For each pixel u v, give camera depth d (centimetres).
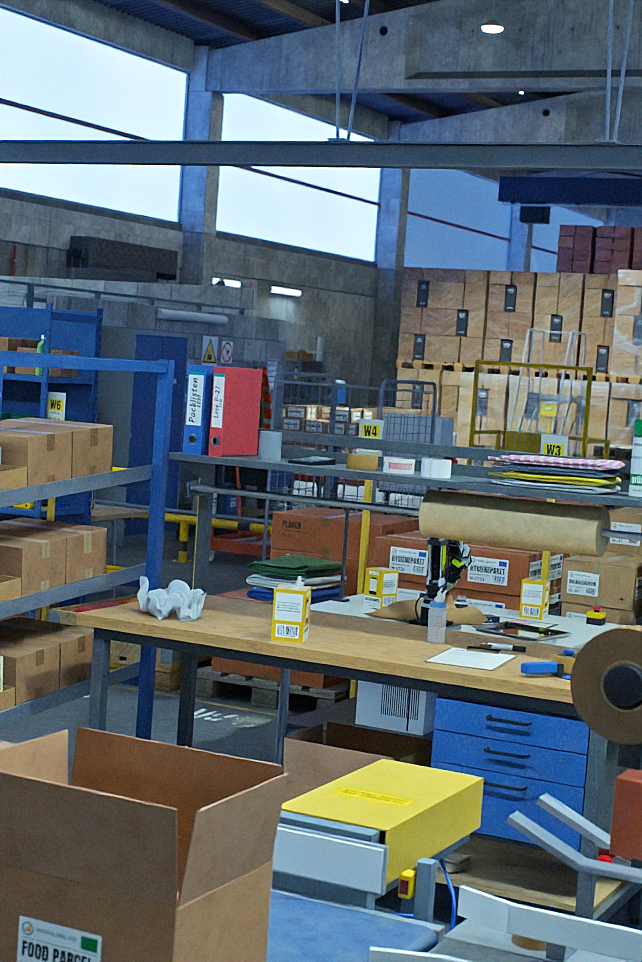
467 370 2878.5
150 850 241.8
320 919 311.0
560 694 492.9
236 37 3048.1
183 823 275.2
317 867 322.8
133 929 244.7
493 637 578.2
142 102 2928.9
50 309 903.1
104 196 2852.1
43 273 2698.3
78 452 593.1
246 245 3279.0
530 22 2774.9
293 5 2855.1
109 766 282.1
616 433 2580.5
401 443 590.4
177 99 3030.3
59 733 282.1
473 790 367.3
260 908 265.6
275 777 268.3
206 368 590.5
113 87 2844.8
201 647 553.0
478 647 546.3
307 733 573.3
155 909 242.9
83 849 247.4
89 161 756.4
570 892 521.6
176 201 3060.6
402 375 2874.1
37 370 911.7
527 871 540.6
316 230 3575.6
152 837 241.3
